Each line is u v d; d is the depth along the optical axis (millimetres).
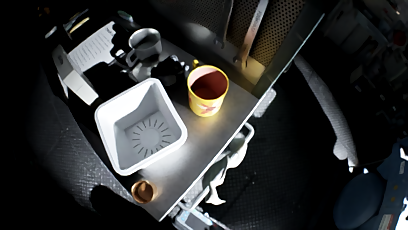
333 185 1082
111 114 302
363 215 592
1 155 538
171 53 485
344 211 780
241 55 376
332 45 2041
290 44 265
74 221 813
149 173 343
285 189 1148
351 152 1340
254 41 351
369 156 1344
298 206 1094
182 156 369
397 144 614
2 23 930
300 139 1337
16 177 564
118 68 444
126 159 287
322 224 917
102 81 420
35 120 1068
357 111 1578
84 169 1016
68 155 1029
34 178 764
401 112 1236
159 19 536
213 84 409
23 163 731
